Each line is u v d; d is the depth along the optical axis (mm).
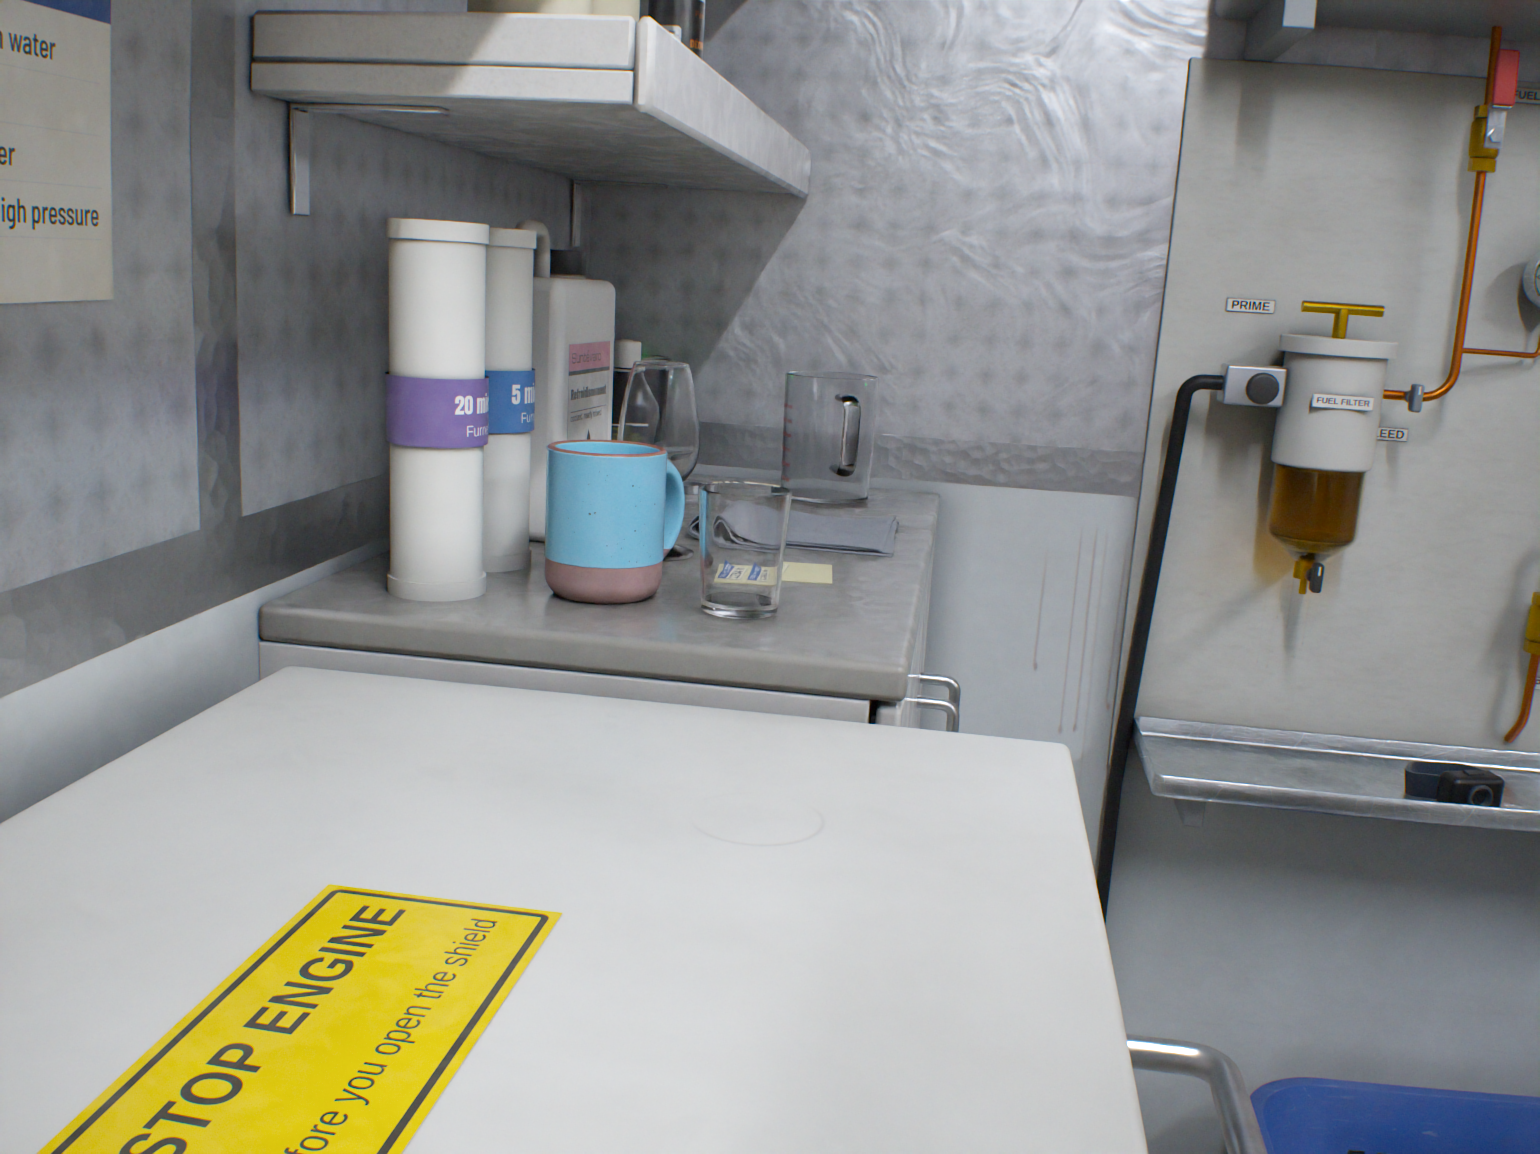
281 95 829
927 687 1613
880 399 1551
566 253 1170
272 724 753
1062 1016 495
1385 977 1602
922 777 728
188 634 807
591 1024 472
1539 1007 1582
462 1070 440
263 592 892
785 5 1479
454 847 608
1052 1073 458
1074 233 1483
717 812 664
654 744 755
